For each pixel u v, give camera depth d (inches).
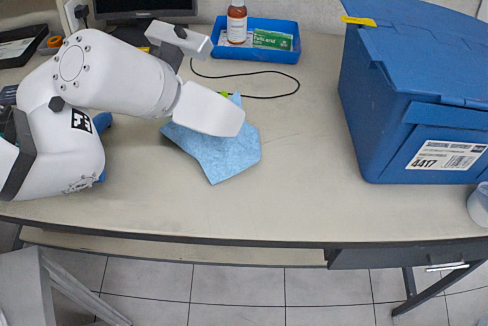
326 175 23.79
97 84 10.24
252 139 25.14
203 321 48.57
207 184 22.77
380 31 18.69
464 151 19.29
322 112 28.12
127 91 11.68
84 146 11.17
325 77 31.45
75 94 10.27
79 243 46.77
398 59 16.64
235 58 32.12
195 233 20.37
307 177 23.59
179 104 15.48
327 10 35.47
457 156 19.81
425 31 19.58
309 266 47.98
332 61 33.40
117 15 30.61
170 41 14.82
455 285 52.64
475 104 15.01
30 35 35.44
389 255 23.72
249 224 20.98
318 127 26.90
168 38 14.89
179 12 30.89
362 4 21.13
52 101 10.35
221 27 36.17
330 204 22.21
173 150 24.56
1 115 19.00
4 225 46.69
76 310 47.41
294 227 20.98
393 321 48.85
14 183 8.72
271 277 53.91
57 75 10.42
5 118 19.48
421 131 17.89
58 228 20.50
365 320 49.26
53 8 33.77
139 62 11.97
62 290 27.30
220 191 22.47
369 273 54.73
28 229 47.20
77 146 10.97
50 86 11.00
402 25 19.64
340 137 26.32
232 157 22.21
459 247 23.28
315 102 28.91
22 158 8.41
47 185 10.03
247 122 26.82
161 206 21.45
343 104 28.09
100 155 11.93
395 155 19.80
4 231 46.57
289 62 32.08
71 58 10.22
